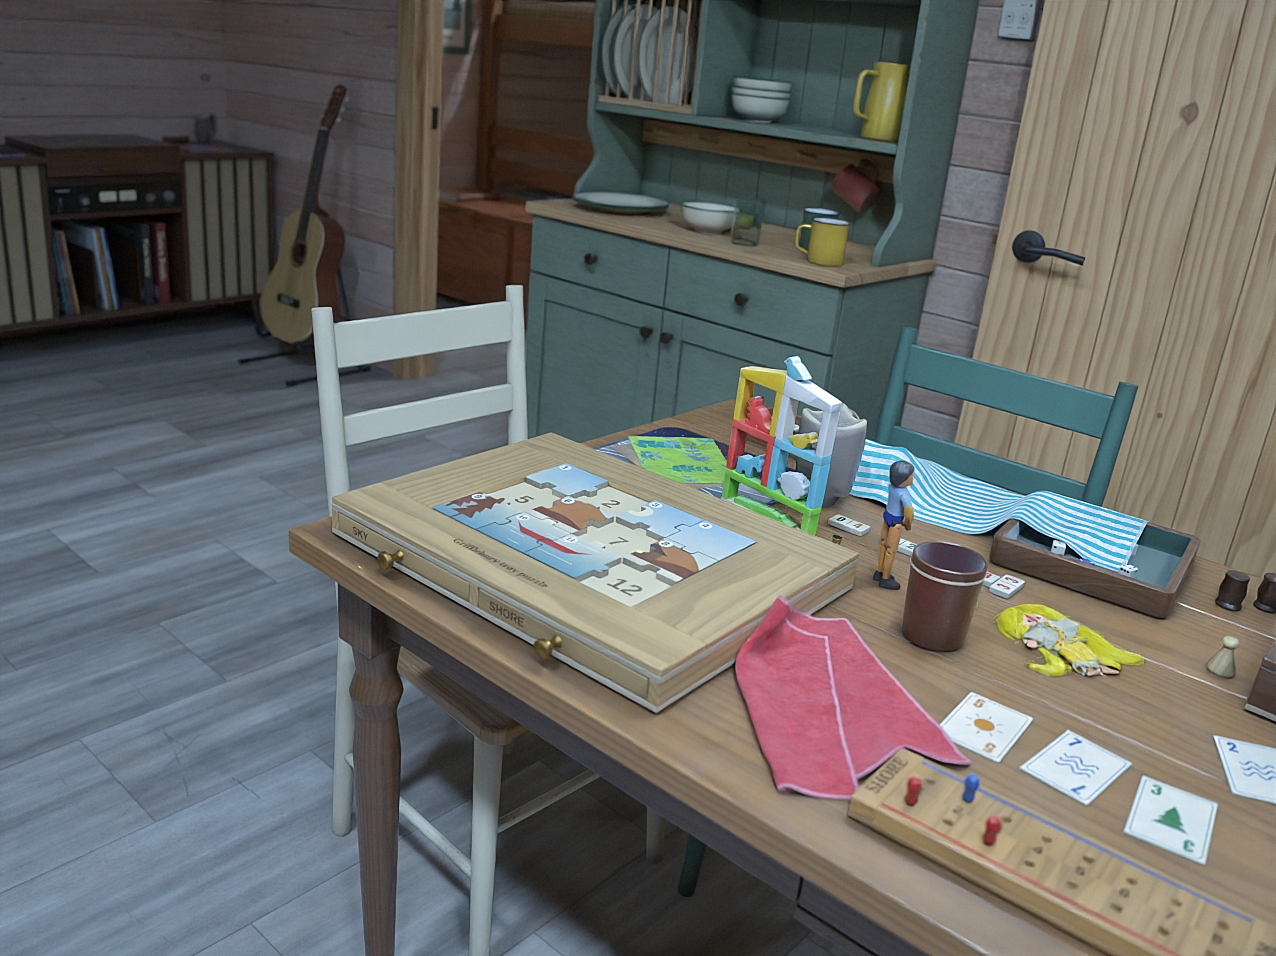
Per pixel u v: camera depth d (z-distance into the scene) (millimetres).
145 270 4110
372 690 1250
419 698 2176
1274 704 991
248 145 4511
